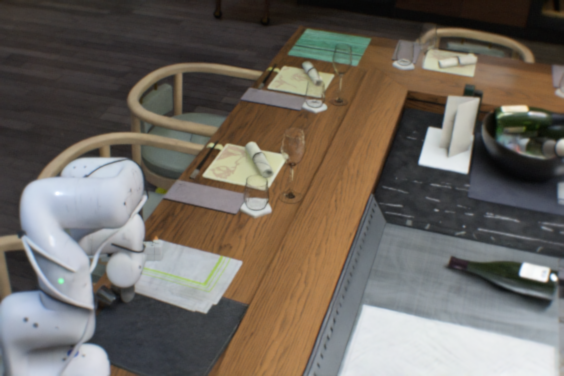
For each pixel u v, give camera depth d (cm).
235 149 243.4
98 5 570.6
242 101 275.4
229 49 506.2
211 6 576.7
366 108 264.9
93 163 127.6
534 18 532.2
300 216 207.7
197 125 276.2
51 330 115.8
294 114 268.4
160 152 301.9
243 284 189.3
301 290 181.6
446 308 192.6
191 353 167.9
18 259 310.1
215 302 182.3
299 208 211.0
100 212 115.4
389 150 258.9
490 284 201.3
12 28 525.9
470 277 203.6
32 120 412.1
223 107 433.7
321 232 201.8
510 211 227.1
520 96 279.2
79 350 122.3
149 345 169.4
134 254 151.8
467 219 222.6
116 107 428.8
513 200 231.7
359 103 268.0
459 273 204.9
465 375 172.9
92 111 423.5
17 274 302.0
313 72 287.8
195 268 193.1
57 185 116.5
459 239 218.1
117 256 151.9
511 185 239.0
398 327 185.9
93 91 445.1
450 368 174.7
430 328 186.0
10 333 114.7
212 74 471.3
